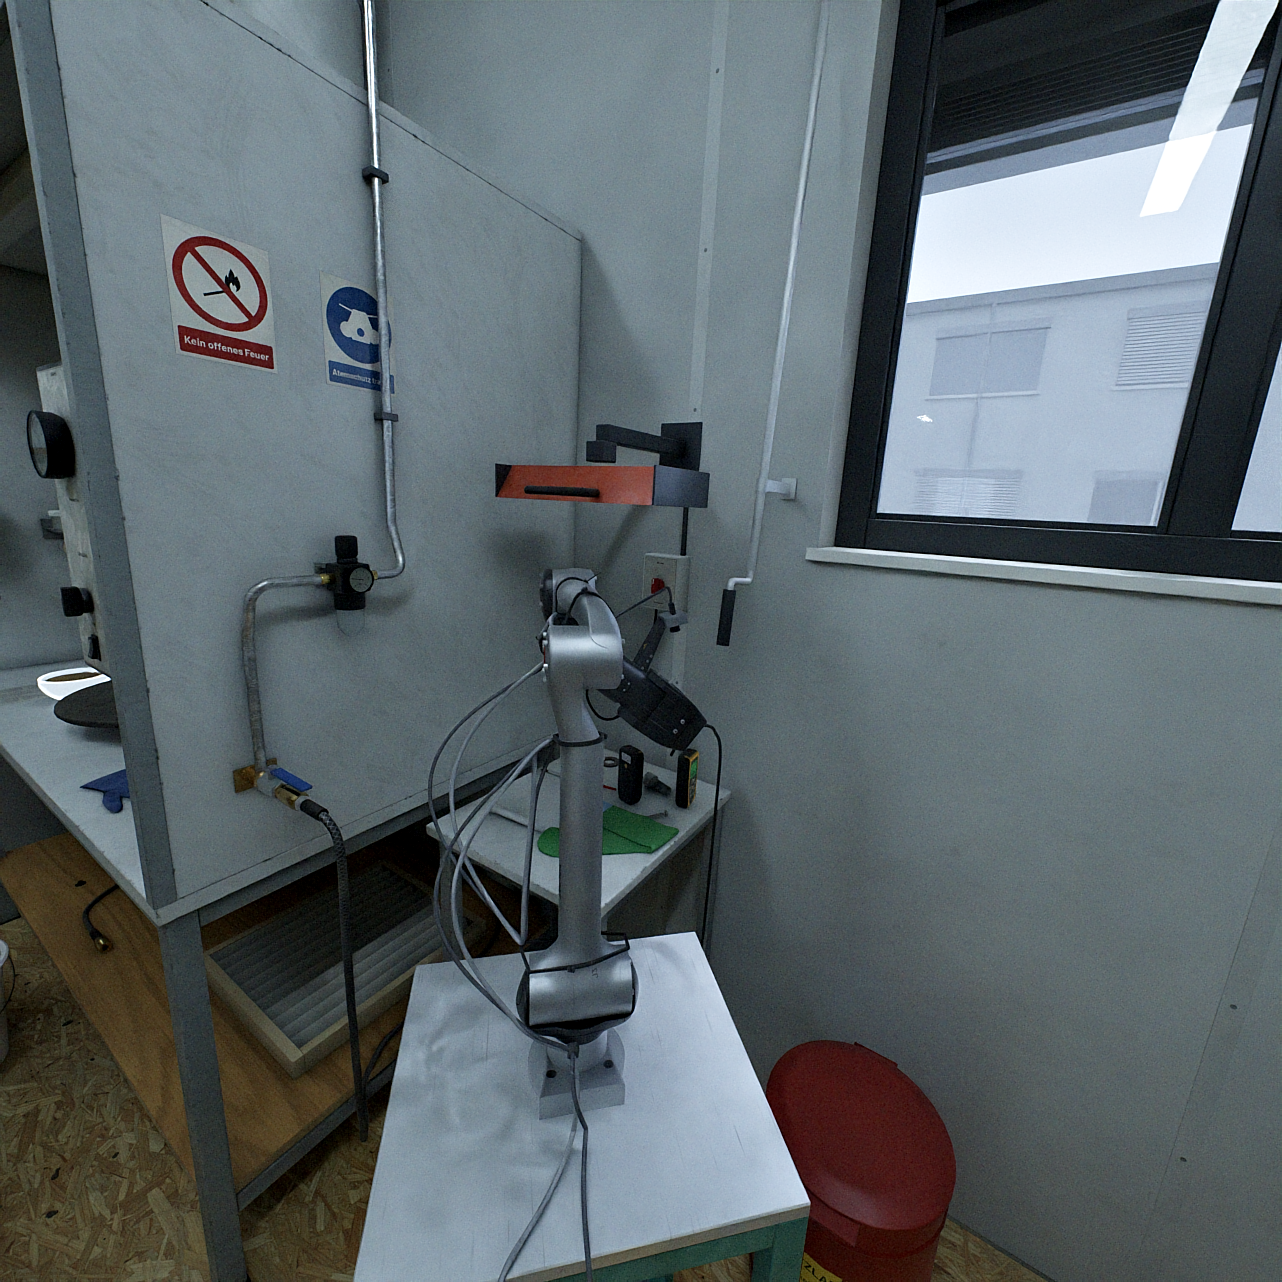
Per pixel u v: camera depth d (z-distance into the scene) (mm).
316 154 820
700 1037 674
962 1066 1115
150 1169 1184
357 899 1628
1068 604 912
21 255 1535
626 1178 529
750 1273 1064
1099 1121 1001
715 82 1083
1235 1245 922
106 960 1422
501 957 776
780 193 1052
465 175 1020
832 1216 848
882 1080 1035
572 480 980
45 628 1801
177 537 757
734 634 1240
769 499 1152
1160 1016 929
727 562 1223
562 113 1274
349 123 849
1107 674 899
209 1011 895
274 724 898
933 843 1081
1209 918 876
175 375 728
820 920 1233
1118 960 949
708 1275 1065
